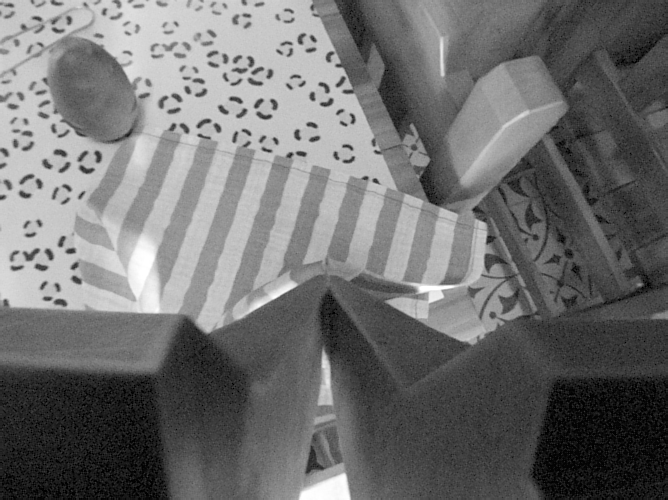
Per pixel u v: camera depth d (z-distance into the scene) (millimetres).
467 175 322
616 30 581
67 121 328
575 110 791
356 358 68
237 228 352
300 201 363
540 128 283
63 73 282
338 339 81
